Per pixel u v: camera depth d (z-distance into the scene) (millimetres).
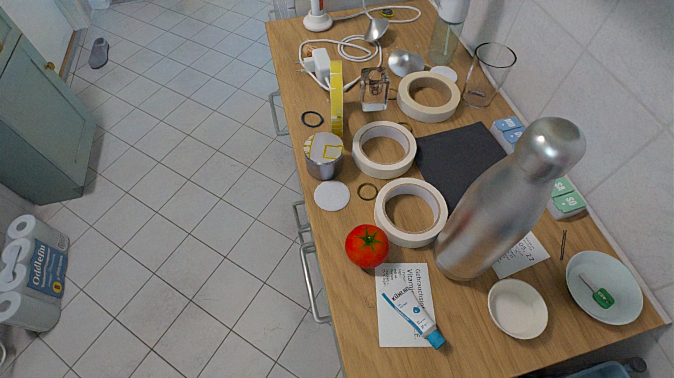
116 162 1618
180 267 1328
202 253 1360
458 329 406
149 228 1423
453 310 418
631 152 418
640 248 431
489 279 438
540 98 551
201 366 1135
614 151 441
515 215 283
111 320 1218
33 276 1142
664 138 375
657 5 351
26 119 1182
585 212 490
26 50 1247
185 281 1297
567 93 496
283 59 691
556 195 478
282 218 1443
